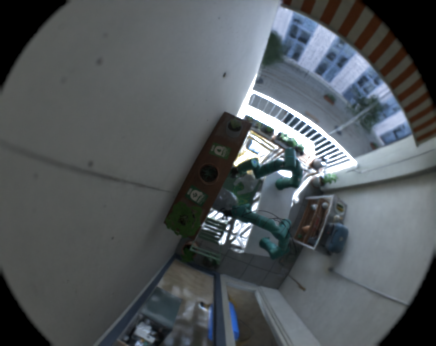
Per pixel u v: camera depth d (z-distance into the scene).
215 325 0.852
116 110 0.170
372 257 0.637
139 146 0.285
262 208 1.595
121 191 0.287
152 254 0.825
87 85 0.093
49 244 0.088
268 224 0.993
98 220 0.229
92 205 0.200
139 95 0.199
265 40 0.752
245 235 2.253
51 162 0.088
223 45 0.327
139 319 1.141
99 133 0.160
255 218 1.075
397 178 0.560
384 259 0.433
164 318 1.313
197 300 2.033
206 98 0.496
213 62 0.359
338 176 1.905
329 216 1.509
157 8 0.074
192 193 0.795
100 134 0.163
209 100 0.537
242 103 1.497
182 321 1.910
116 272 0.370
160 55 0.172
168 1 0.070
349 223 1.335
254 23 0.362
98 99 0.124
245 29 0.351
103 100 0.134
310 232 1.804
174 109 0.341
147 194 0.434
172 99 0.305
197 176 0.812
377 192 0.940
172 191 0.688
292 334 0.696
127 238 0.398
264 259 2.177
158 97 0.252
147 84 0.199
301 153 1.992
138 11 0.059
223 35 0.279
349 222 1.344
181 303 2.011
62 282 0.099
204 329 1.867
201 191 0.797
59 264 0.105
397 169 0.553
